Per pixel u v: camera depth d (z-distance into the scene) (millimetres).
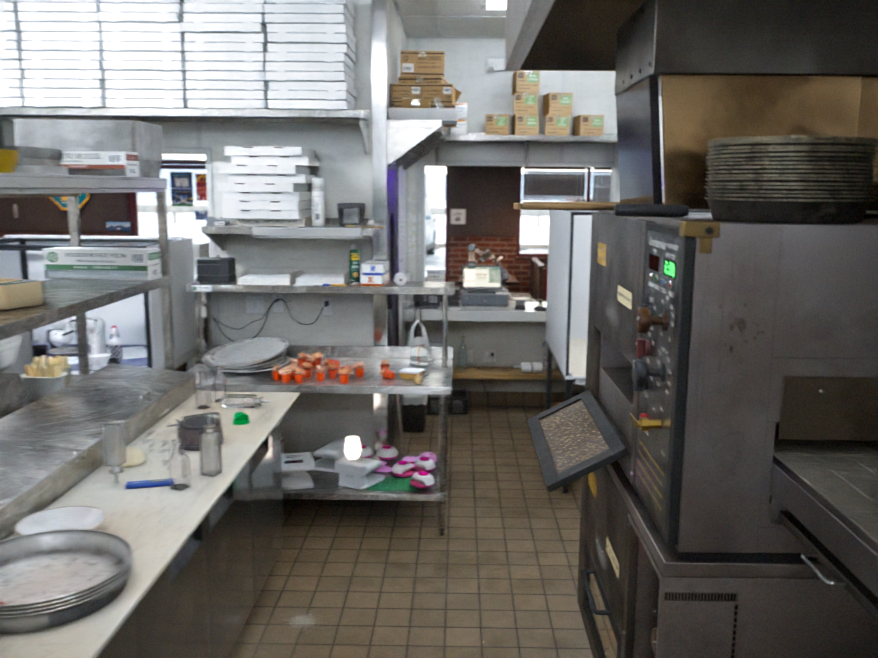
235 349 4994
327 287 4868
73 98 4563
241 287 4875
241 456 3005
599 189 11178
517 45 2859
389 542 4583
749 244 1727
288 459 4752
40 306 2899
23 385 3719
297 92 4555
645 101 2154
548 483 2285
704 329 1759
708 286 1743
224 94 4578
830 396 1777
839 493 1658
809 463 1833
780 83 2076
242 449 3085
